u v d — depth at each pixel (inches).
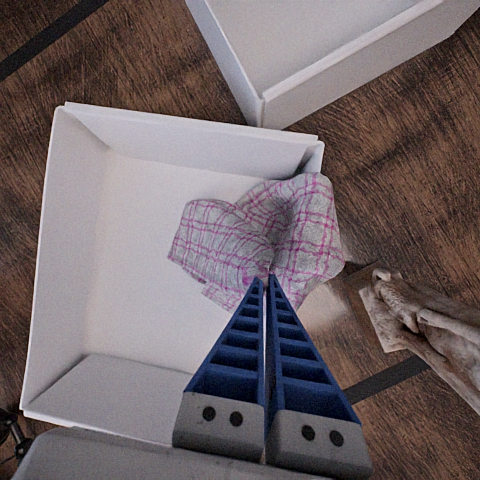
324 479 2.71
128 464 2.60
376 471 13.58
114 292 14.47
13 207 14.99
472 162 12.44
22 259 15.09
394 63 12.07
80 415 11.01
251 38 13.10
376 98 12.75
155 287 14.21
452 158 12.53
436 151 12.58
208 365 3.94
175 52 13.65
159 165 13.88
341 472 3.10
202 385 4.00
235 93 12.71
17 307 15.26
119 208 14.22
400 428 13.36
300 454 3.02
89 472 2.52
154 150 12.21
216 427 3.16
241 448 3.12
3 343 15.46
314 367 4.17
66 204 11.66
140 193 14.05
